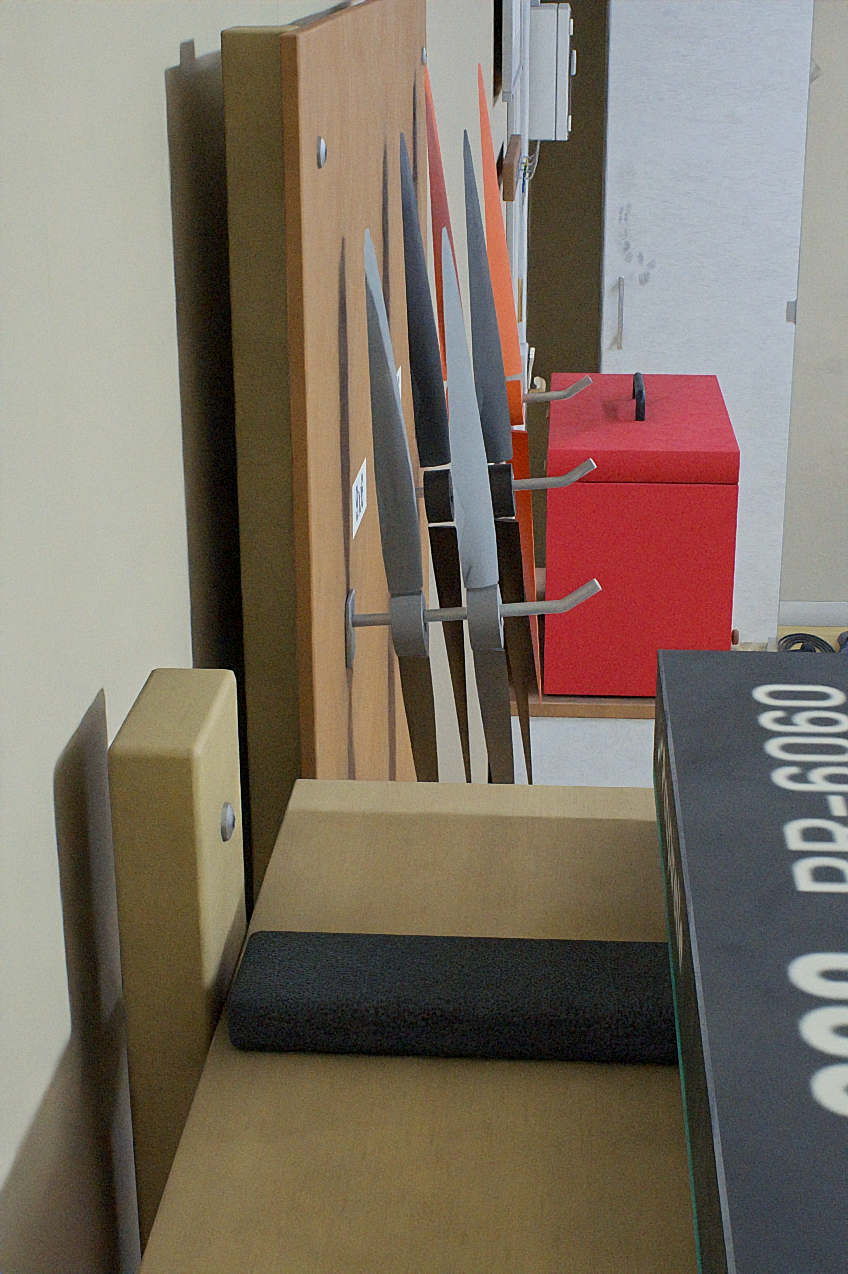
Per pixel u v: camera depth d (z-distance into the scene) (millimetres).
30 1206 359
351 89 563
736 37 4347
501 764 595
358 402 599
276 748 537
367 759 650
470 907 435
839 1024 305
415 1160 346
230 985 404
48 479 362
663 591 2633
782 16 4325
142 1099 393
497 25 2553
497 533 713
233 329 498
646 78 4390
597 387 2912
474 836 468
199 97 503
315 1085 369
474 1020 372
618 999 374
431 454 699
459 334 546
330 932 424
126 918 379
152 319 451
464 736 731
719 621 2642
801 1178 267
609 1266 319
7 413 335
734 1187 266
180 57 477
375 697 674
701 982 317
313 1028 375
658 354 4601
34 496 353
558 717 2695
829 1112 282
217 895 389
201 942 380
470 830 471
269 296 494
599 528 2609
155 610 461
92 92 389
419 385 690
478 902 437
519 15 2849
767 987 315
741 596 4790
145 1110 394
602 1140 352
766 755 402
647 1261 320
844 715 422
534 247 4977
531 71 4017
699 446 2587
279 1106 362
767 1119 281
